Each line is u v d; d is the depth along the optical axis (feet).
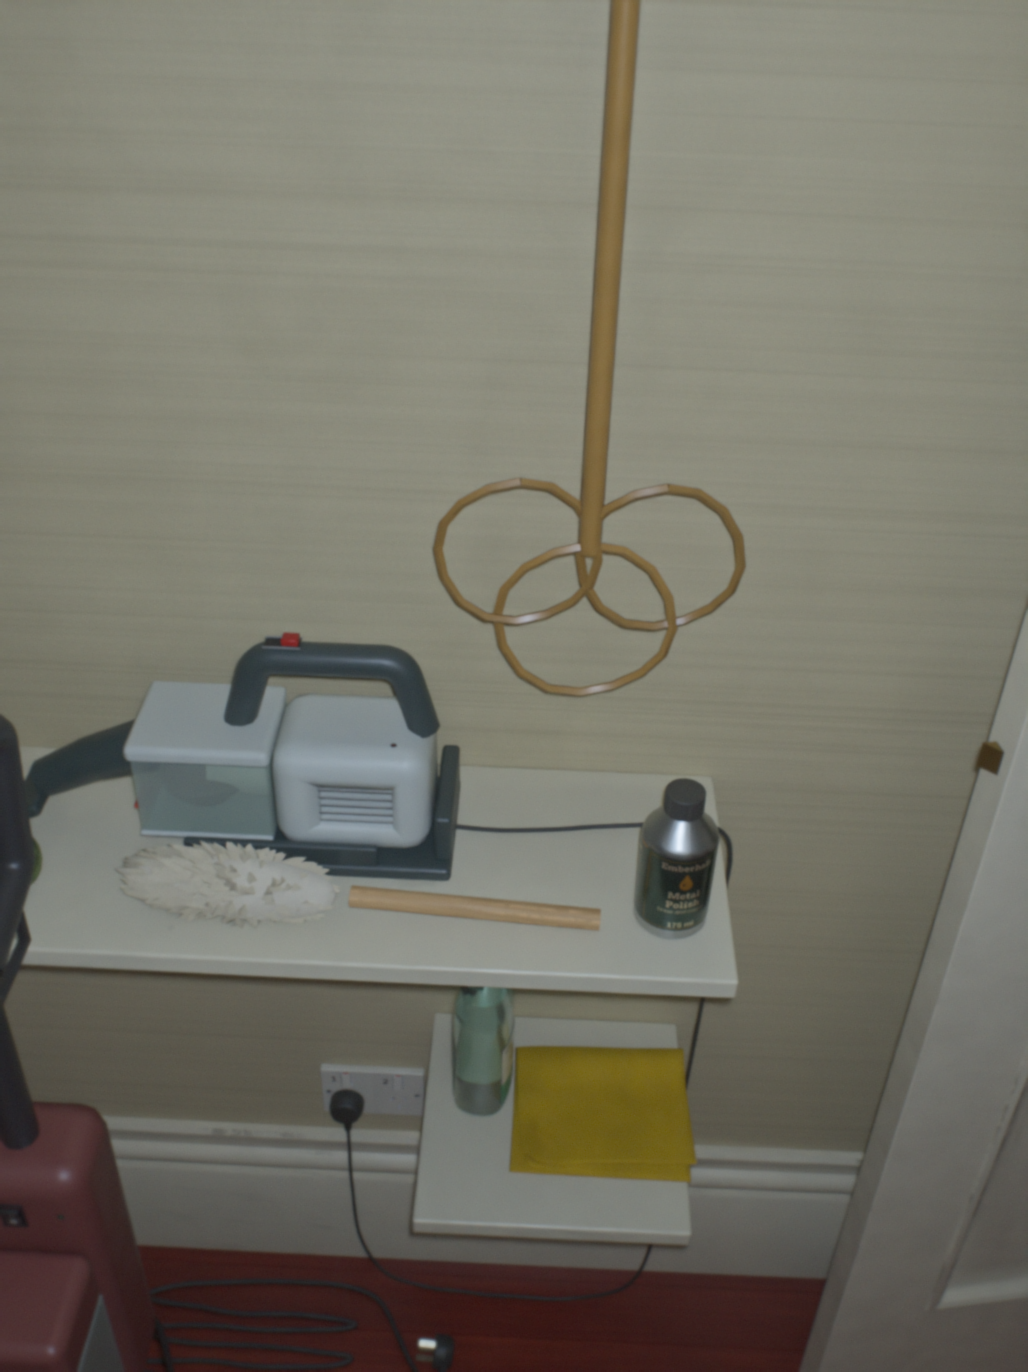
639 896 3.536
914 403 3.377
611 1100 4.475
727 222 3.133
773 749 4.038
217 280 3.259
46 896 3.619
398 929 3.557
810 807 4.165
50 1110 3.311
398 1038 4.877
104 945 3.484
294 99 3.008
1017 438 3.422
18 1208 3.206
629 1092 4.502
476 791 4.012
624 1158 4.287
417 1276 5.553
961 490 3.514
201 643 3.889
